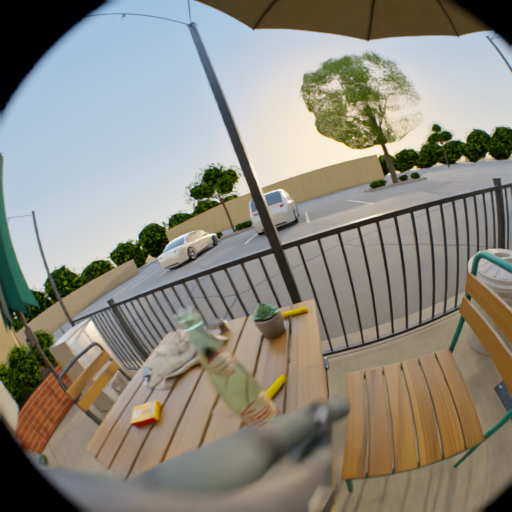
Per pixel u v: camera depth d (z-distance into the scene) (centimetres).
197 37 53.9
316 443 7.1
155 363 58.1
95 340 127.5
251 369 45.9
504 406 32.0
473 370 64.4
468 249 86.9
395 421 38.5
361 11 36.5
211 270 106.6
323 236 94.2
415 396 42.6
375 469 27.2
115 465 16.6
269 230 95.3
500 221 75.6
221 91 71.3
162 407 38.2
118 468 16.0
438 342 97.1
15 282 38.3
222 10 30.3
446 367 45.1
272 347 51.9
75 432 68.4
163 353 62.3
